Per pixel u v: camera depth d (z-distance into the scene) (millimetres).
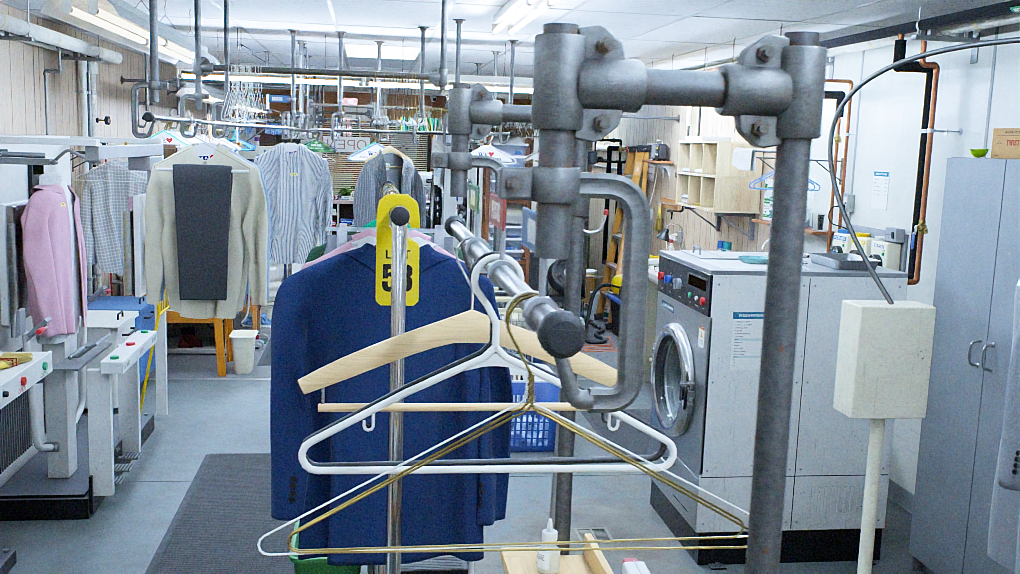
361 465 1093
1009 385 2578
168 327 8188
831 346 4268
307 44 7404
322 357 2351
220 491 5018
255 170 4389
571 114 724
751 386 4244
